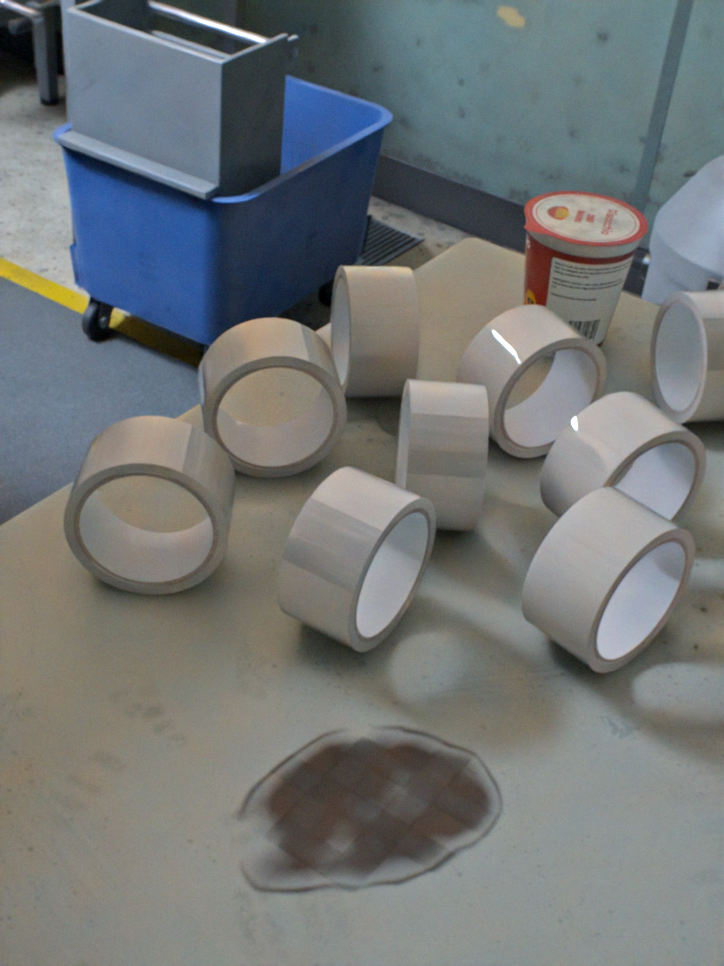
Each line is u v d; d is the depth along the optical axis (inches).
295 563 30.76
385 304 38.84
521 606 34.17
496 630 33.38
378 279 39.26
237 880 27.01
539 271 42.46
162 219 89.20
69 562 34.05
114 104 87.77
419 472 33.96
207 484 31.73
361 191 99.94
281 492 37.06
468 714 31.06
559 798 29.35
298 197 92.34
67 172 91.99
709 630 34.09
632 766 30.27
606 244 41.16
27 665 31.14
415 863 27.68
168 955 25.61
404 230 117.09
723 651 33.52
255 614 33.09
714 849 28.68
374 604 33.11
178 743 29.65
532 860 28.00
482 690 31.70
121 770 28.94
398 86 116.07
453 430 34.04
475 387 35.13
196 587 33.69
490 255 49.34
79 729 29.75
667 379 42.28
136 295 94.12
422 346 43.87
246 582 34.00
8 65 138.15
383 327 38.73
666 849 28.56
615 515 31.20
